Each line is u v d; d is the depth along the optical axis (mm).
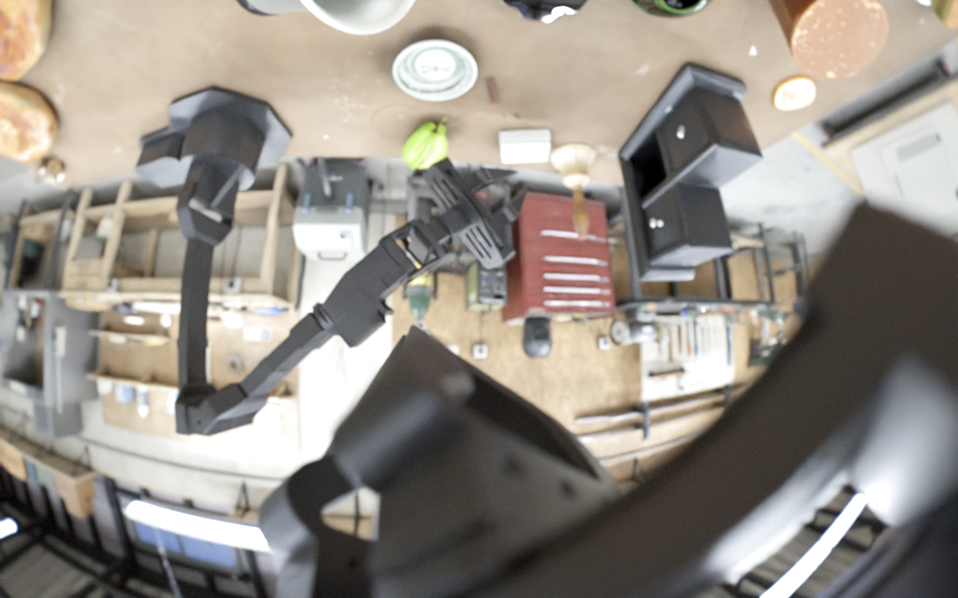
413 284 2018
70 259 1255
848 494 2239
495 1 242
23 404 1198
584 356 2548
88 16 99
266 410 1829
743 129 296
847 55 113
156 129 330
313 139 457
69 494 1092
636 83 343
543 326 2104
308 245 1687
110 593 824
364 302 330
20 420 1138
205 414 280
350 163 1707
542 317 2135
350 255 1893
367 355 2202
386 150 512
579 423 2457
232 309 1819
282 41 259
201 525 1240
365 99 383
